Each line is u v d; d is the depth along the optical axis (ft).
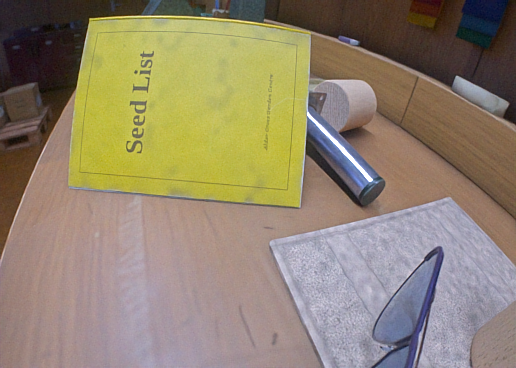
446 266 0.557
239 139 0.655
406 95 1.289
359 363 0.370
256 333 0.415
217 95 0.641
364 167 0.703
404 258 0.568
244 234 0.592
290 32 0.646
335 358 0.377
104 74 0.606
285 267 0.518
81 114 0.608
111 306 0.407
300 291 0.477
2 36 7.371
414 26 1.436
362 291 0.487
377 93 1.487
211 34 0.627
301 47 0.652
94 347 0.344
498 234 0.713
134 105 0.622
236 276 0.502
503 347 0.291
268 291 0.484
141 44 0.610
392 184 0.856
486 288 0.503
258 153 0.662
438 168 1.040
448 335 0.407
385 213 0.720
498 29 0.929
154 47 0.615
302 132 0.669
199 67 0.631
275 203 0.676
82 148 0.616
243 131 0.654
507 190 0.836
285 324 0.434
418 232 0.649
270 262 0.540
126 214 0.586
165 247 0.532
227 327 0.417
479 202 0.867
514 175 0.797
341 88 0.951
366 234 0.620
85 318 0.378
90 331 0.363
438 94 1.098
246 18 1.526
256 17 1.545
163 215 0.603
